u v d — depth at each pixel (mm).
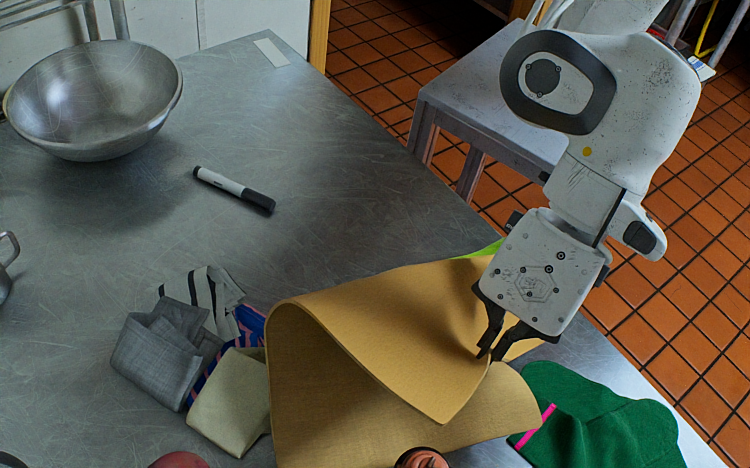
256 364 644
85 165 878
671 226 2059
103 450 617
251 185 864
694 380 1664
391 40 2692
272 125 947
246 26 1424
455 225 834
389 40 2691
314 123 954
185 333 678
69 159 819
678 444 639
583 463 612
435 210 849
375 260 790
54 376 666
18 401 644
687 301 1848
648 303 1837
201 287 717
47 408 642
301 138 931
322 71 1678
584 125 489
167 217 820
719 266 1950
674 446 634
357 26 2754
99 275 756
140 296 739
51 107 910
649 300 1845
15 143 905
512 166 943
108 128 929
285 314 653
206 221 818
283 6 1443
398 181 882
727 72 2803
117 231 802
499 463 626
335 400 651
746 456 1508
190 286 719
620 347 1731
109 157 825
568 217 532
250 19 1416
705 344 1745
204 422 624
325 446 622
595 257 534
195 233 805
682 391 1641
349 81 2473
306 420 629
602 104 477
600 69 473
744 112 2578
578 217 515
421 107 999
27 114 863
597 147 497
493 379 619
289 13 1470
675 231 2044
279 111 970
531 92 505
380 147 926
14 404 642
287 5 1448
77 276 753
